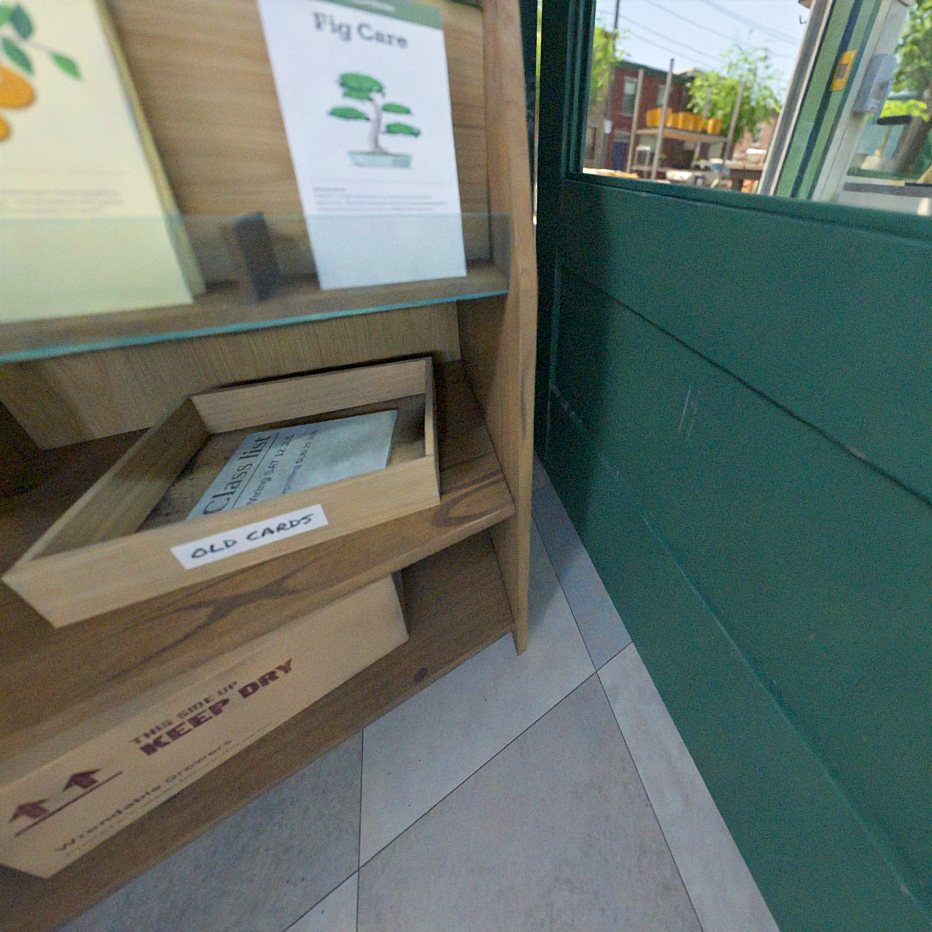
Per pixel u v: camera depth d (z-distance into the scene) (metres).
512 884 0.334
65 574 0.233
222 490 0.335
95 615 0.254
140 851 0.299
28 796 0.251
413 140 0.229
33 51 0.148
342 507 0.304
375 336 0.515
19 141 0.151
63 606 0.241
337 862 0.338
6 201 0.153
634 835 0.363
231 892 0.321
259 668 0.324
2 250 0.156
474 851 0.349
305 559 0.297
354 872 0.335
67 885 0.283
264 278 0.207
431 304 0.540
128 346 0.381
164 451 0.342
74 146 0.159
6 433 0.349
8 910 0.273
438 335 0.567
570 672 0.476
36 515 0.315
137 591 0.259
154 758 0.298
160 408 0.418
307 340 0.470
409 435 0.427
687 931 0.319
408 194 0.235
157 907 0.313
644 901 0.331
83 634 0.244
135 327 0.173
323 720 0.374
